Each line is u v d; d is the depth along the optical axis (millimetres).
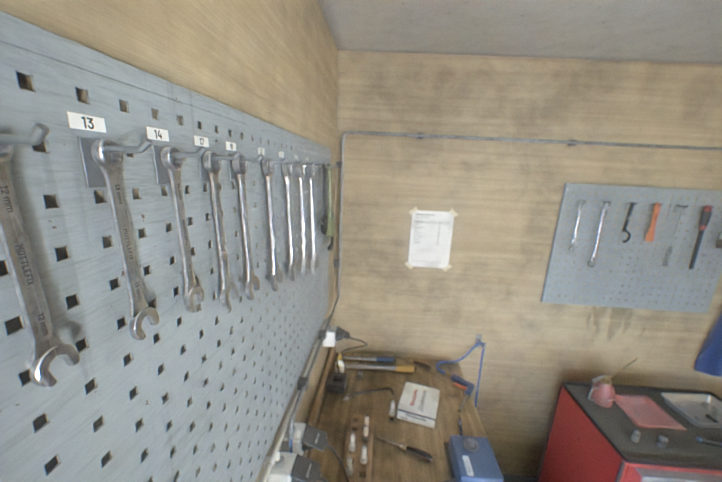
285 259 754
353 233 1600
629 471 1100
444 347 1739
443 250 1595
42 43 204
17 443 204
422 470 1068
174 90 331
